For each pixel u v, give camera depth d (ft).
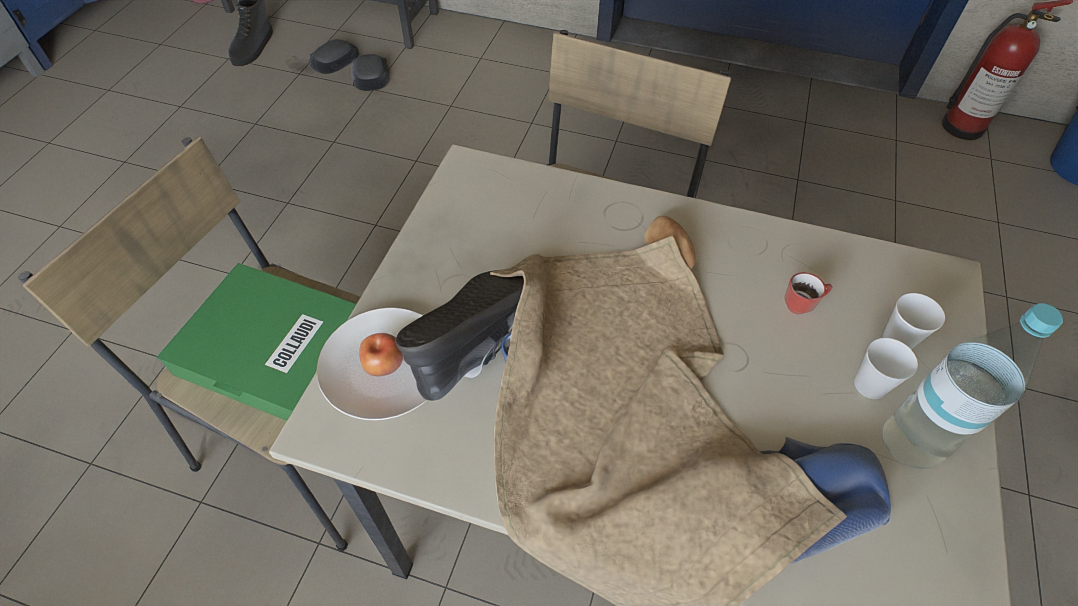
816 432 3.238
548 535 2.904
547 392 3.343
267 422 4.335
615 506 2.937
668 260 3.713
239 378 4.262
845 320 3.628
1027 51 7.293
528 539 2.930
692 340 3.530
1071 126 7.604
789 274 3.814
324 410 3.294
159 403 4.490
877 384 3.213
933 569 2.866
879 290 3.749
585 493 2.974
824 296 3.723
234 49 8.867
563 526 2.910
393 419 3.268
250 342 4.422
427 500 3.032
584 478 3.078
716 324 3.608
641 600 3.015
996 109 7.903
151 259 4.228
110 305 4.064
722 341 3.544
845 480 2.928
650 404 3.238
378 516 4.174
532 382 3.268
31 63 8.752
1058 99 8.223
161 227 4.231
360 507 3.944
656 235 3.811
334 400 3.261
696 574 2.799
